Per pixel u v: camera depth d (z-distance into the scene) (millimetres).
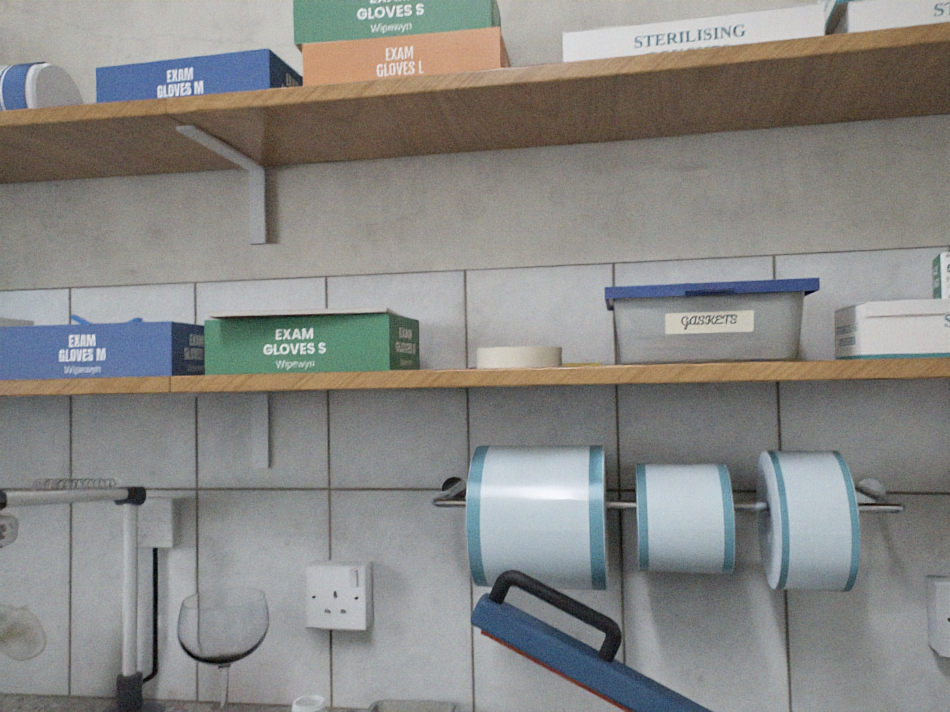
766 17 867
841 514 815
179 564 1158
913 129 1001
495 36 911
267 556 1133
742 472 1019
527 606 1065
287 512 1130
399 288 1108
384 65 930
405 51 927
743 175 1036
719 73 834
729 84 865
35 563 1199
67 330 999
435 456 1093
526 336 1074
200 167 1146
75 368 996
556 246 1078
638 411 1044
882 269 995
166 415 1167
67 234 1213
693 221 1046
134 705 1082
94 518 1184
